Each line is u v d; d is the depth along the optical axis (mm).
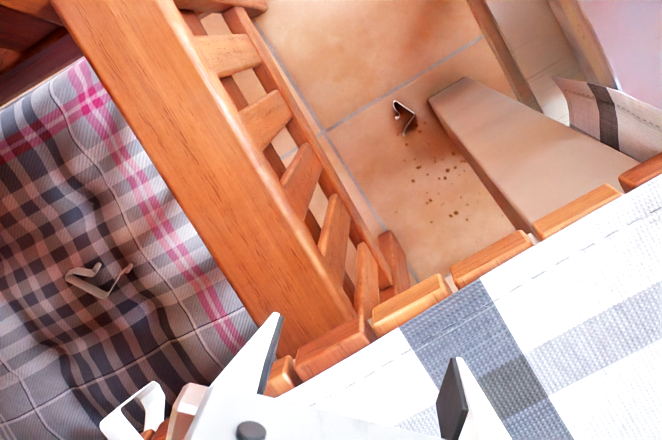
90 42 396
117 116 558
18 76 504
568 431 295
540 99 803
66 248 588
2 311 607
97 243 590
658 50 407
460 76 1012
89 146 563
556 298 277
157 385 345
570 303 277
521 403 292
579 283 274
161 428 317
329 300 439
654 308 276
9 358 619
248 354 190
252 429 127
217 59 569
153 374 614
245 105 674
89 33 394
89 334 611
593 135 479
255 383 176
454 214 1076
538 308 278
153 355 612
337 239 676
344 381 292
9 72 490
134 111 407
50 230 585
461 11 984
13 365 620
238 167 415
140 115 408
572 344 283
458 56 1003
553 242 269
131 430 307
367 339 289
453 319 281
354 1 986
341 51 1008
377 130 1041
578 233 268
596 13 402
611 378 286
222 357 615
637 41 406
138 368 611
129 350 611
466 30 992
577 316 279
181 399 154
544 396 290
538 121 539
